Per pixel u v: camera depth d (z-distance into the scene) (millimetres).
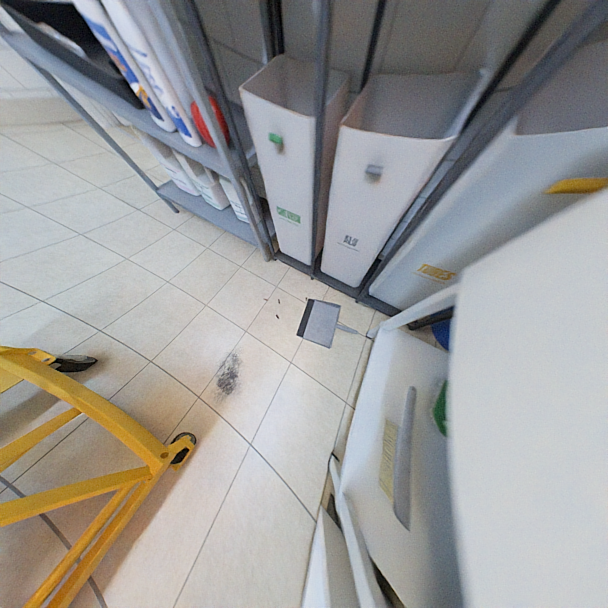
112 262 1028
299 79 567
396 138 363
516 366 182
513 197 365
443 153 359
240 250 1080
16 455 472
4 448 478
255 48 637
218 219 1008
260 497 584
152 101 611
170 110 576
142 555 569
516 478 160
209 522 575
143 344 813
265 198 1109
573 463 143
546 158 327
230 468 613
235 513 576
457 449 199
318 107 356
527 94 267
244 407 683
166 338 821
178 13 724
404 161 381
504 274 238
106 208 1222
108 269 1006
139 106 695
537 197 358
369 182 441
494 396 186
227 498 588
